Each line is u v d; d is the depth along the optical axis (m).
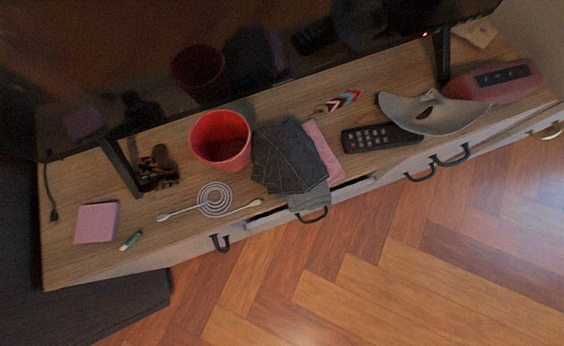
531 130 0.678
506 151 0.991
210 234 0.478
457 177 0.967
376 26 0.385
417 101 0.478
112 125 0.378
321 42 0.374
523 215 0.912
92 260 0.420
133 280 0.682
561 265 0.856
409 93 0.495
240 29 0.303
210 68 0.343
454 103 0.426
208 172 0.461
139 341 0.837
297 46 0.364
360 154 0.459
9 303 0.386
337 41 0.385
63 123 0.340
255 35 0.319
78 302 0.500
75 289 0.504
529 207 0.920
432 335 0.808
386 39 0.423
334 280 0.871
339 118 0.484
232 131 0.446
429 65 0.514
